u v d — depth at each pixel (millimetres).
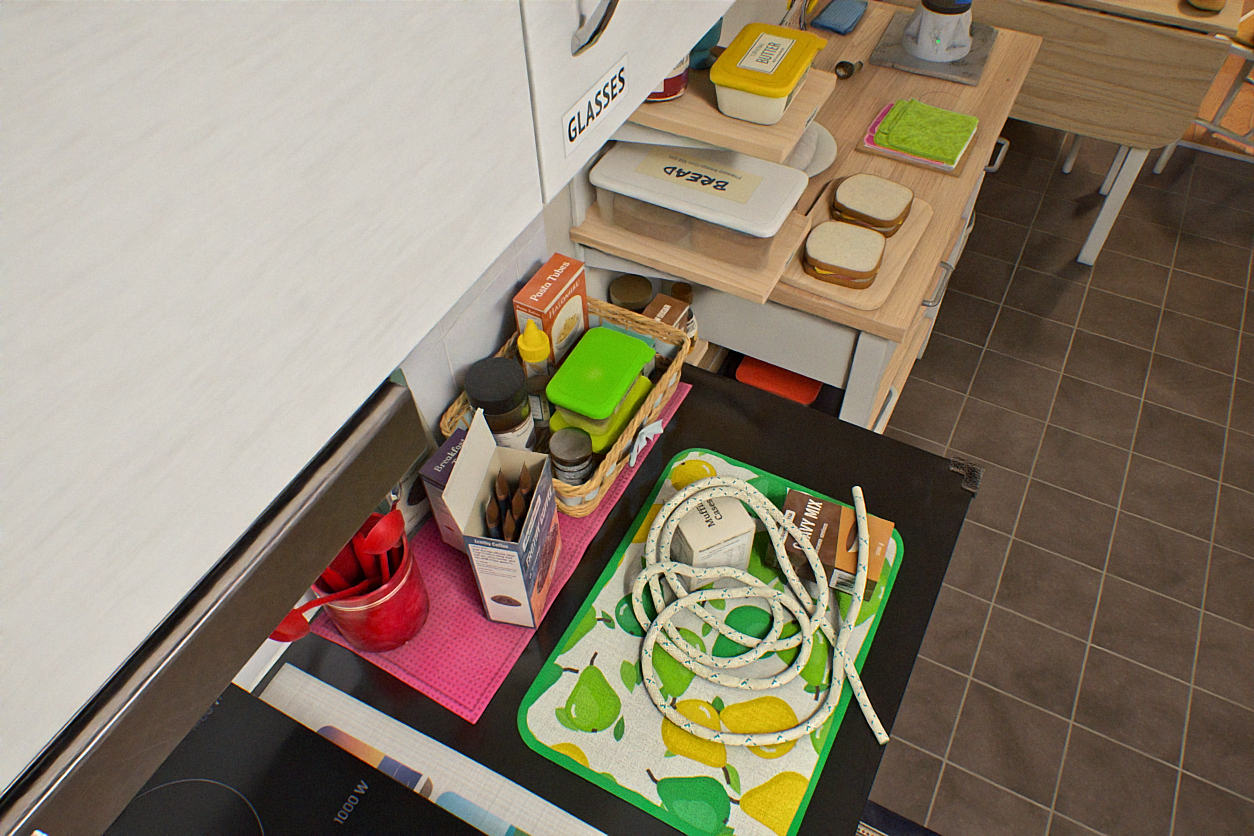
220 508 322
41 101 215
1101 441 2232
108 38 224
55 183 225
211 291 283
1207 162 2952
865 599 960
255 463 330
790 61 978
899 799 1700
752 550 1004
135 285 257
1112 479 2158
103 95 228
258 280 299
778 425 1124
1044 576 1995
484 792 846
